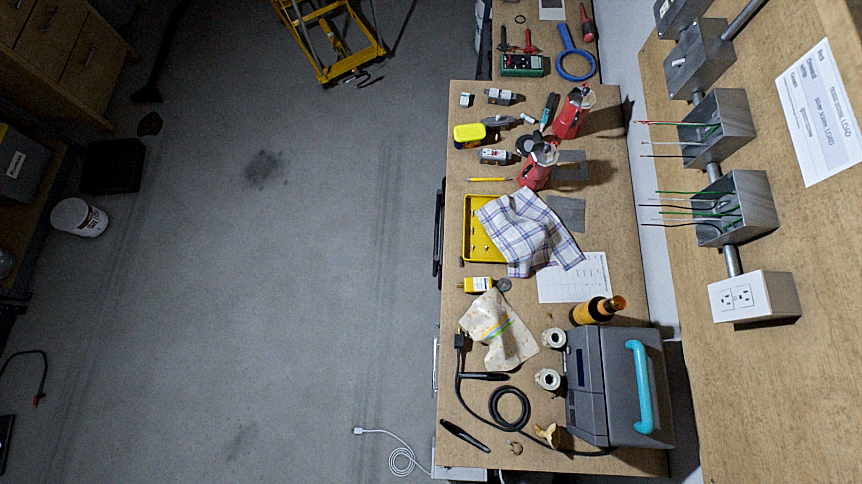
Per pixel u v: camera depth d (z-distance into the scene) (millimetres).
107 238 1998
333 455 1672
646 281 986
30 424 1720
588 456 863
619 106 1159
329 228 2007
